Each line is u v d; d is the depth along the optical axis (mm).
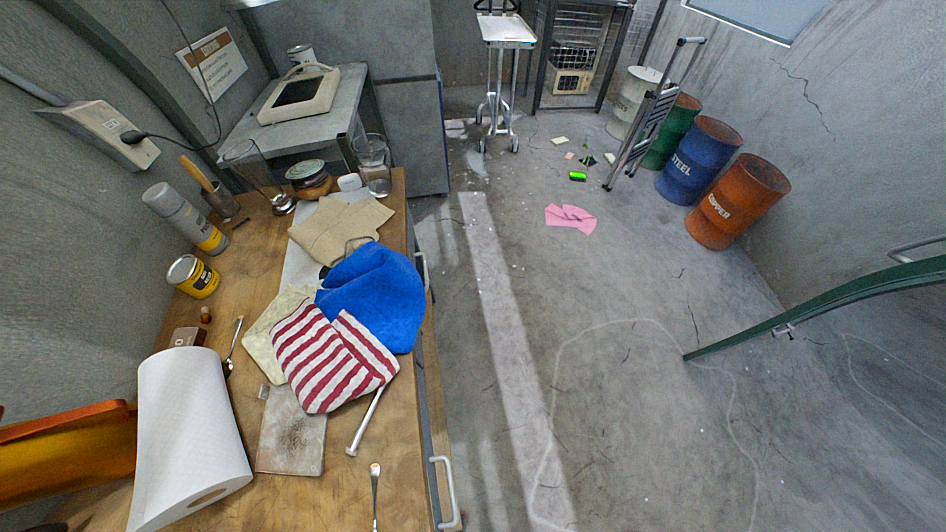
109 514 291
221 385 358
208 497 277
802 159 1227
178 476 236
